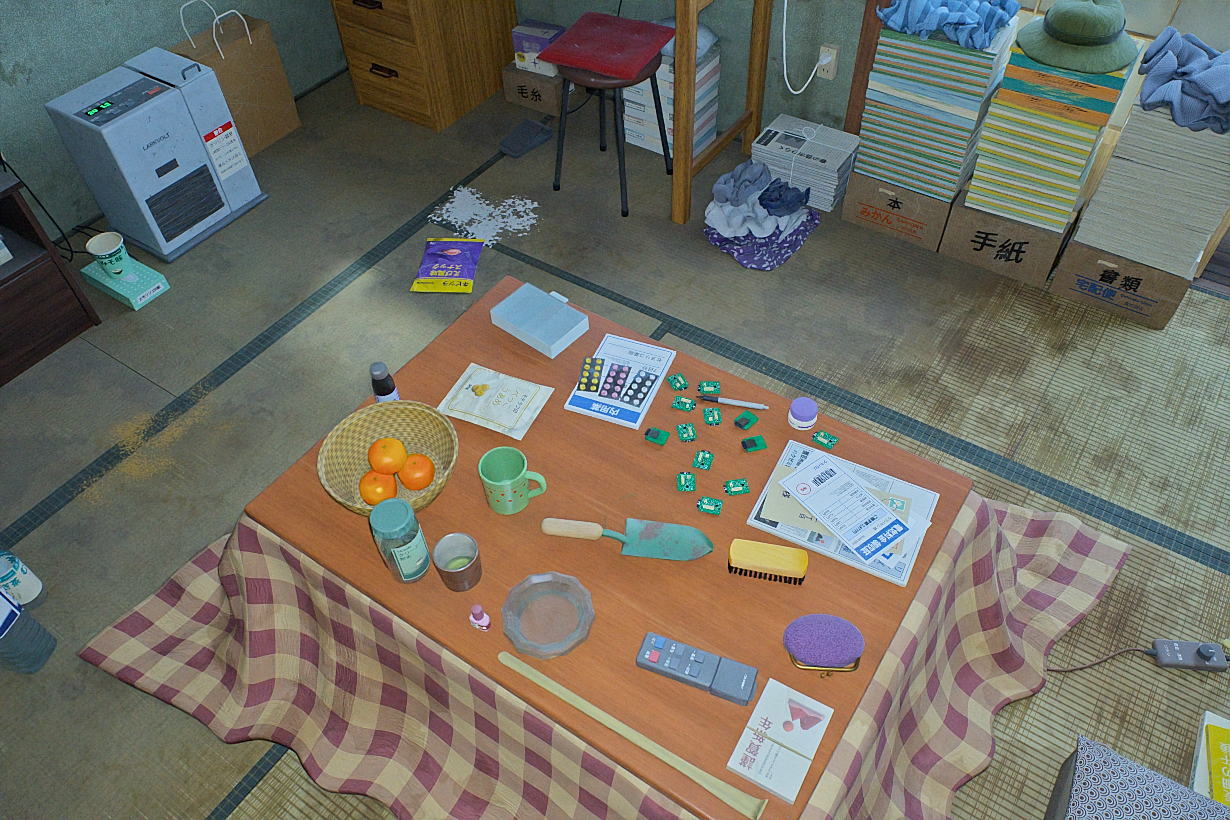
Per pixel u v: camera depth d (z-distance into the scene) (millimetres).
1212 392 2189
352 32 2979
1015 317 2385
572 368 1780
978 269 2516
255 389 2307
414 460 1573
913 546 1474
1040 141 2209
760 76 2712
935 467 1589
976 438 2121
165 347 2421
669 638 1391
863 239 2621
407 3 2743
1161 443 2092
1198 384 2208
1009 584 1791
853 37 2550
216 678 1767
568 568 1479
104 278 2550
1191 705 1685
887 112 2370
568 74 2480
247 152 3000
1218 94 1883
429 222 2746
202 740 1706
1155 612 1812
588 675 1356
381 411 1627
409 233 2713
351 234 2720
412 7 2746
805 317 2413
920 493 1543
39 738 1719
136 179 2481
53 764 1685
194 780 1657
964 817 1568
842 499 1534
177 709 1748
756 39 2637
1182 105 1940
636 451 1636
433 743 1622
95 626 1873
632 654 1376
